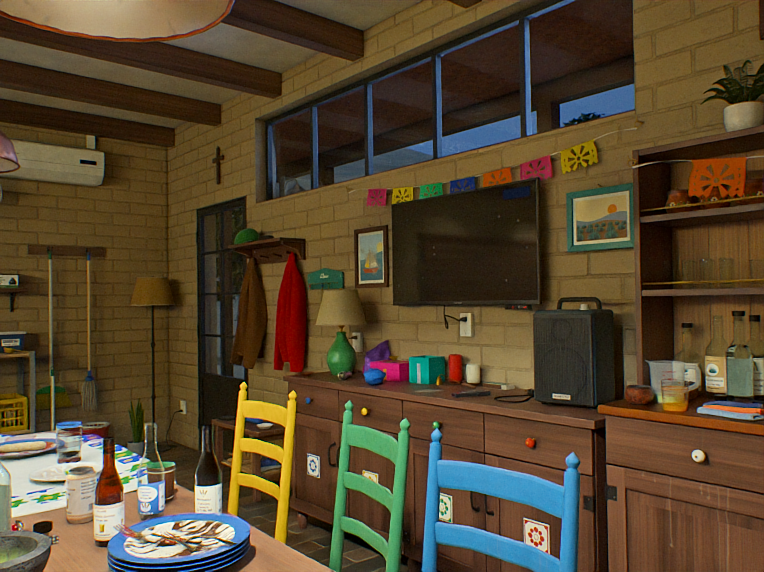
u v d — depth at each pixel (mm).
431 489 1510
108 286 5691
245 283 4763
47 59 4237
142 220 5903
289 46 4080
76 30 1009
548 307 2873
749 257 2233
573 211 2764
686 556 1936
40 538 1122
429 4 3438
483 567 2558
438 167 3386
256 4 3375
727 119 2122
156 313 5969
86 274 5572
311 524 3688
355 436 1943
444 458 2719
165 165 6056
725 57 2307
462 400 2652
